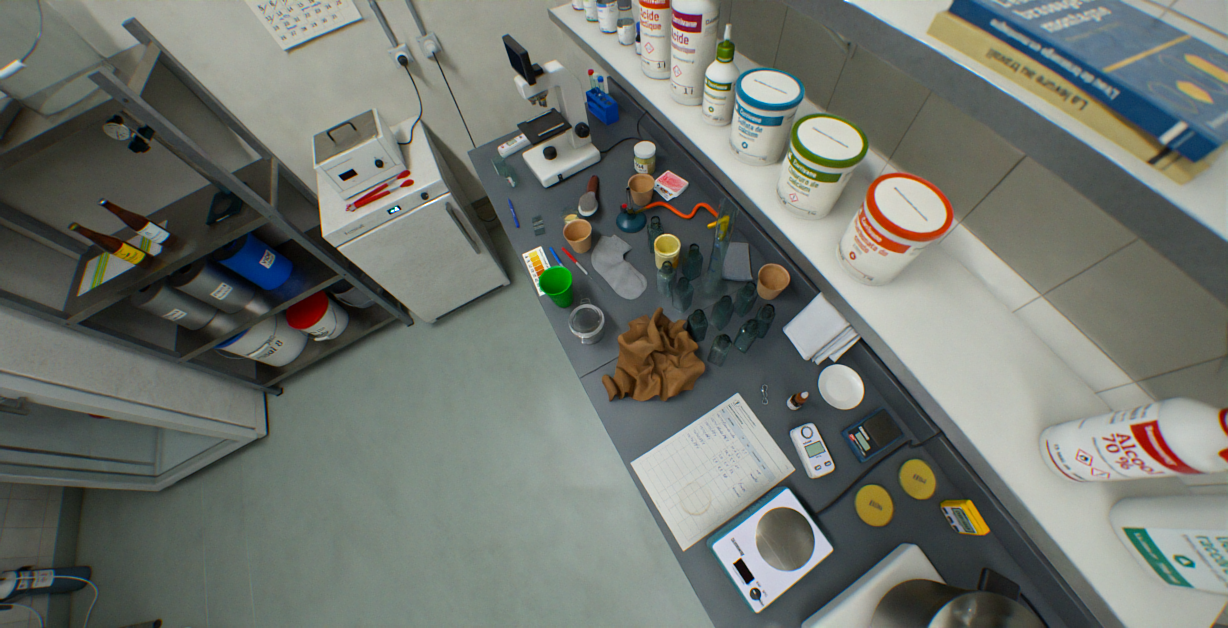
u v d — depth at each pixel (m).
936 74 0.282
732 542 0.677
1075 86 0.228
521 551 1.512
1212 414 0.266
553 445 1.713
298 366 1.826
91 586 1.468
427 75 1.481
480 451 1.717
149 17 0.917
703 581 0.705
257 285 1.565
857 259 0.514
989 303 0.512
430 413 1.814
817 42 0.588
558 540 1.526
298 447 1.763
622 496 1.594
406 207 1.376
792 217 0.606
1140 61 0.217
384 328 2.058
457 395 1.850
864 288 0.538
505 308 2.065
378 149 1.272
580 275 1.057
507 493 1.625
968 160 0.471
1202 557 0.288
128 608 1.425
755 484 0.781
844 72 0.574
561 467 1.666
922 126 0.506
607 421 0.868
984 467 0.418
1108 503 0.379
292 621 1.402
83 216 1.155
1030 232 0.440
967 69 0.260
